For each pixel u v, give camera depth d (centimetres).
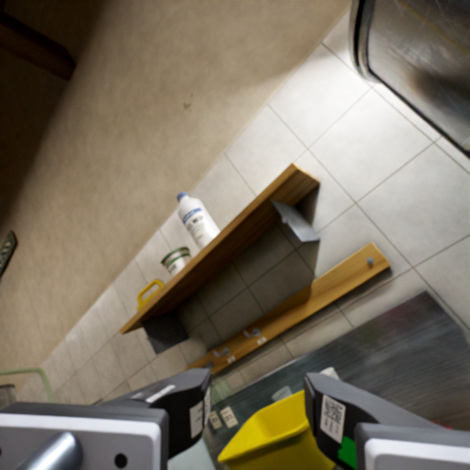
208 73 95.1
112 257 127.7
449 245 59.7
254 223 71.9
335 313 73.2
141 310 86.7
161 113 108.2
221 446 79.3
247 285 88.0
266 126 83.1
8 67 188.9
